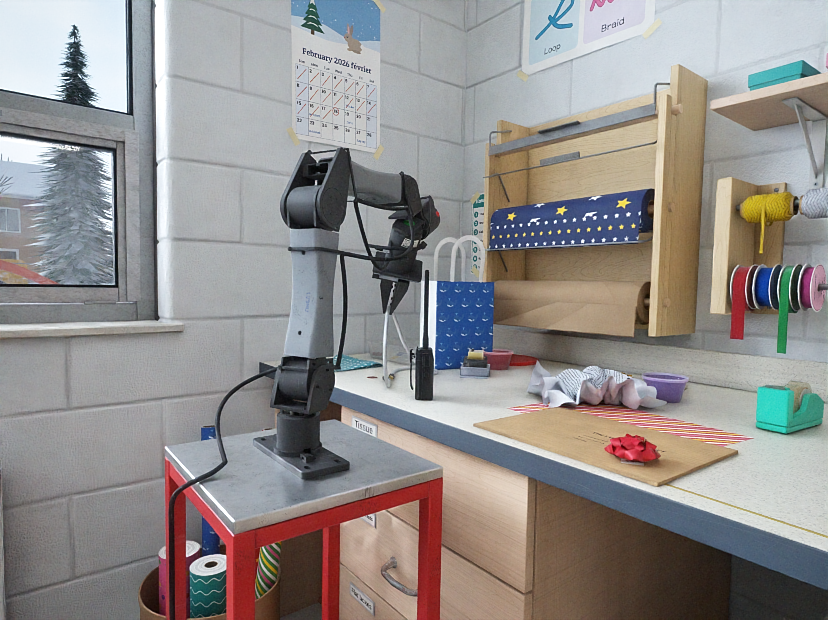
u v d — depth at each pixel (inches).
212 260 53.93
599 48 57.07
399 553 38.71
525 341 64.37
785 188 43.57
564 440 29.22
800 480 24.22
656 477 23.77
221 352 55.03
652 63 52.66
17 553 45.30
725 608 46.95
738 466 25.98
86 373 47.66
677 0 50.61
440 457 34.80
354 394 41.36
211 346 54.36
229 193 54.58
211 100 52.96
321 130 60.46
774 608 45.33
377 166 65.58
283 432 30.20
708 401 40.86
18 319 48.51
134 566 51.07
